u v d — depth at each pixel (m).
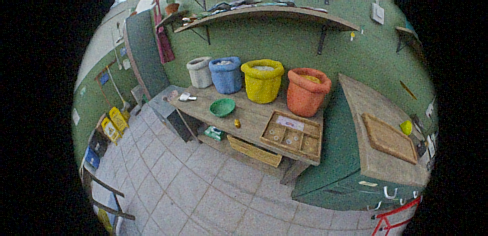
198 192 0.814
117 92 1.192
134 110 1.736
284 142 0.474
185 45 0.847
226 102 0.640
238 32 0.608
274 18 0.460
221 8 0.381
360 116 0.251
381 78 0.346
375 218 0.342
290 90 0.558
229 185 0.884
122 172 0.725
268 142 0.461
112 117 0.942
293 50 0.564
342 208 0.476
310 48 0.507
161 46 0.859
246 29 0.574
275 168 0.850
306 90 0.465
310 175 0.569
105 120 0.747
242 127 0.542
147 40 0.803
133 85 1.621
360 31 0.268
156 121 1.442
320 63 0.540
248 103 0.670
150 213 0.533
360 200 0.288
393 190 0.132
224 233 0.579
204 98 0.724
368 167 0.146
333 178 0.310
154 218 0.512
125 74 1.270
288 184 0.880
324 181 0.367
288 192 0.829
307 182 0.562
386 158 0.144
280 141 0.451
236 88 0.744
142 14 0.430
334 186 0.283
